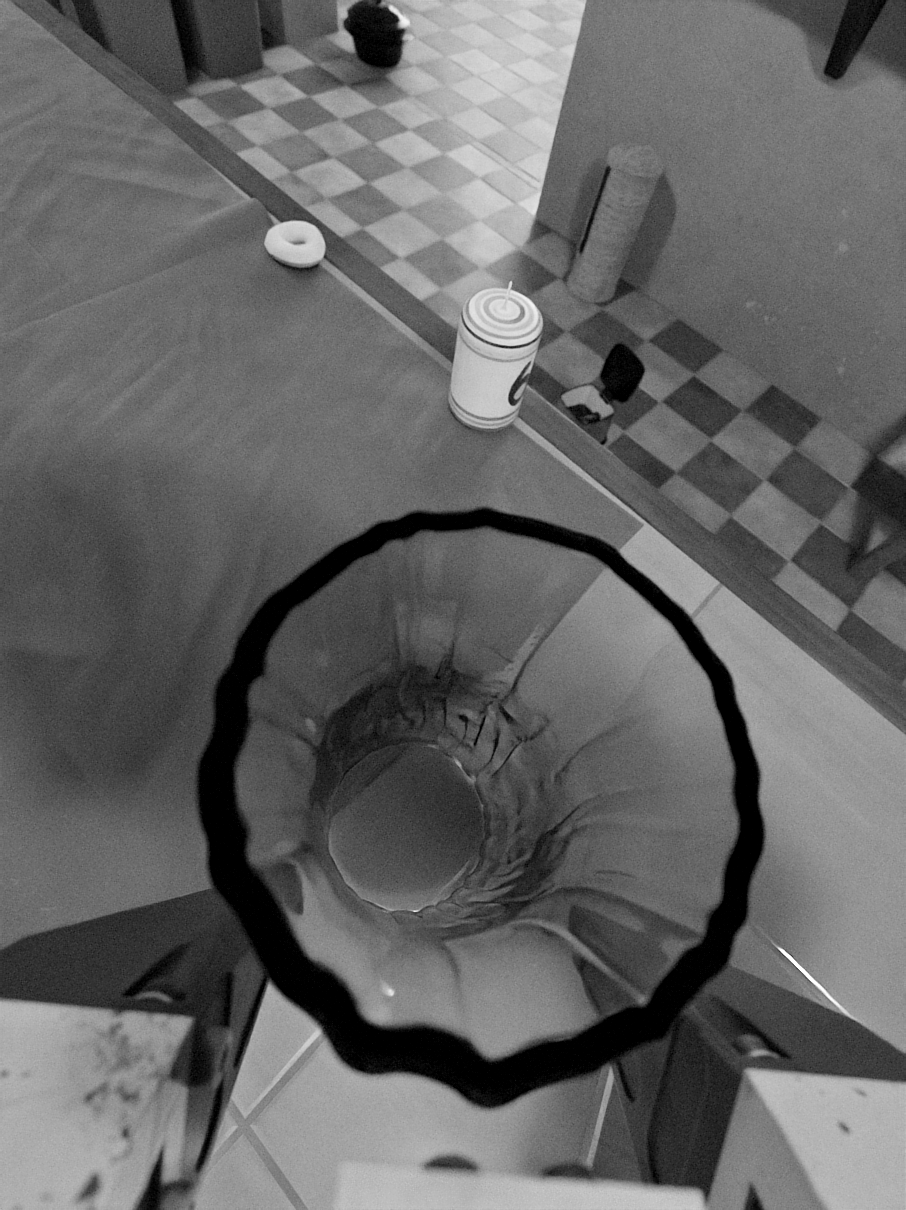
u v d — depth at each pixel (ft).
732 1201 0.208
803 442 5.499
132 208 1.330
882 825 0.903
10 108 1.442
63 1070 0.173
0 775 0.769
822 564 4.849
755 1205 0.200
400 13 7.410
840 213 4.597
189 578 0.934
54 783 0.773
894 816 0.912
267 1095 0.661
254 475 1.041
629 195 5.085
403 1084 0.681
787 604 1.071
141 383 1.102
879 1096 0.208
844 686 1.008
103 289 1.201
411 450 1.115
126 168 1.394
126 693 0.839
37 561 0.912
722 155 4.928
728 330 5.821
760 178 4.835
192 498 1.002
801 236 4.881
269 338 1.201
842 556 4.919
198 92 6.862
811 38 4.103
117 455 1.021
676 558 1.086
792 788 0.911
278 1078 0.669
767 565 4.766
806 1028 0.261
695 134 4.975
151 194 1.362
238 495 1.017
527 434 1.178
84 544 0.936
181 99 6.746
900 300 4.667
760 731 0.948
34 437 1.016
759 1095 0.202
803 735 0.955
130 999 0.211
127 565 0.930
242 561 0.960
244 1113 0.651
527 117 7.647
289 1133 0.649
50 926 0.703
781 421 5.592
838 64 3.974
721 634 1.023
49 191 1.319
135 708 0.831
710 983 0.299
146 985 0.235
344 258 1.354
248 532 0.986
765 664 1.007
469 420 1.131
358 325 1.254
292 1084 0.668
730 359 5.918
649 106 5.093
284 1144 0.644
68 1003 0.204
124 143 1.439
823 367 5.396
